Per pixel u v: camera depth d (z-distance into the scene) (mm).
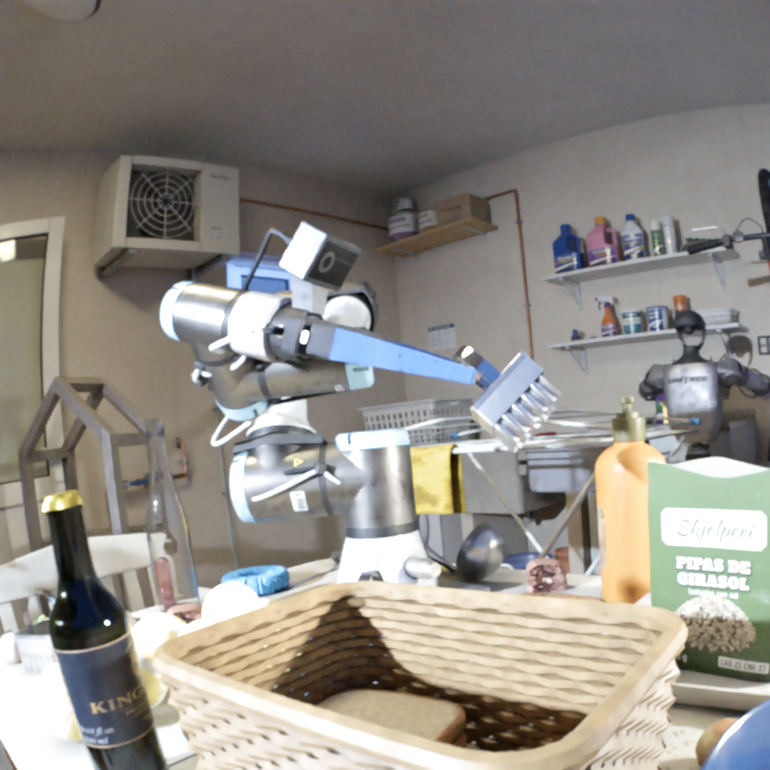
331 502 726
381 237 3777
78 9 1128
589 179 2991
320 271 508
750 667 441
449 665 403
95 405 1885
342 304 747
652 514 482
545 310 3315
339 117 2557
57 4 1101
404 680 427
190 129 2332
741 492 428
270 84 2095
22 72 1347
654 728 276
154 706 476
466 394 3739
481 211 3302
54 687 397
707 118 2513
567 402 3343
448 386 3810
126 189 2091
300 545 3387
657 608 320
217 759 296
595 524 2776
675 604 478
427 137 2917
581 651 345
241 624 369
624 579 670
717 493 441
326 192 3384
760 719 259
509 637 375
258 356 543
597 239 2902
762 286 2593
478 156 3231
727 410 2807
